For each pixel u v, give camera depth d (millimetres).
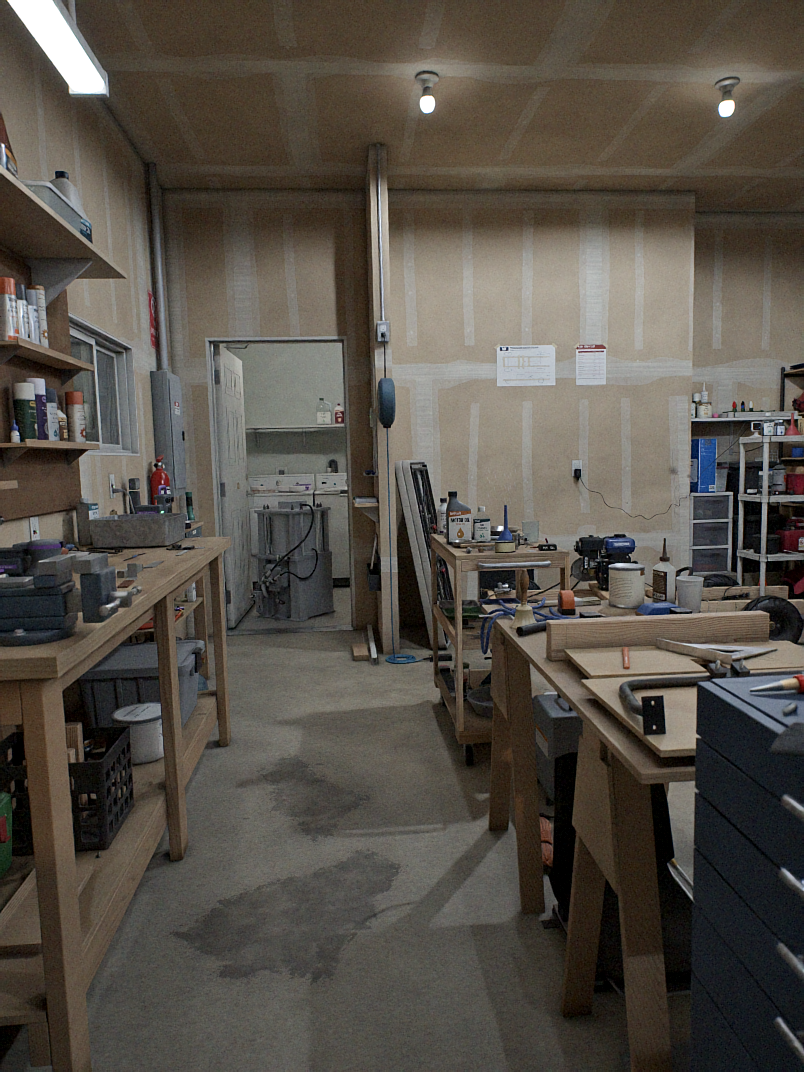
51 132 3019
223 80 3543
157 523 2857
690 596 2154
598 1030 1578
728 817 905
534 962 1795
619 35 3245
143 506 3309
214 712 3122
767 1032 834
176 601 4031
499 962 1798
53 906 1338
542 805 2598
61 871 1352
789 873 715
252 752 3137
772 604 4344
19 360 2593
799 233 5765
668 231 5230
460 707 2872
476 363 5216
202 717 2918
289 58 3364
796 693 914
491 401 5253
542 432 5308
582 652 1653
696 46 3349
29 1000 1391
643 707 1161
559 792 1948
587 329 5256
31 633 1350
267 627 5483
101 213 3631
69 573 1435
